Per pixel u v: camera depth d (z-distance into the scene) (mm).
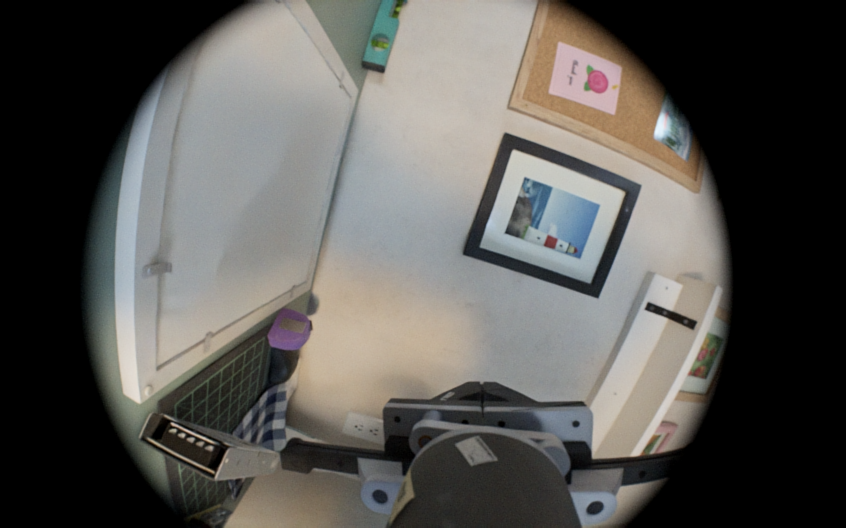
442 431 98
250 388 418
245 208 258
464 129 523
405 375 640
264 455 311
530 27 470
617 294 572
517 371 623
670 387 494
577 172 509
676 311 536
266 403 493
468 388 170
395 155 541
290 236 375
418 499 65
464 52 491
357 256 588
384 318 614
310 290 582
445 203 555
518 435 86
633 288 567
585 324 590
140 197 143
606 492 77
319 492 649
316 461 120
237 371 363
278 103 250
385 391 652
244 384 394
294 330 435
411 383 644
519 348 611
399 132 531
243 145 225
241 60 183
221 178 213
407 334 619
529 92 488
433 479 70
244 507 547
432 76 505
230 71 178
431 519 55
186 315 219
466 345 616
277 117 257
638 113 479
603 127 492
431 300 599
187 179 179
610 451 589
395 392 651
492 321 601
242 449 241
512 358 617
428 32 486
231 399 365
